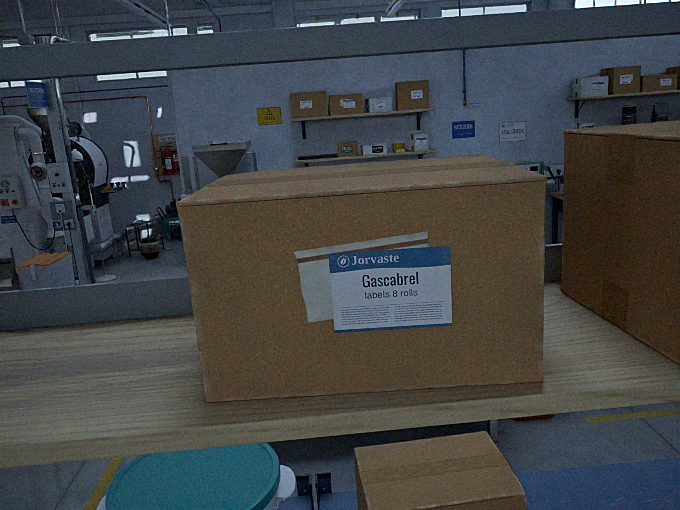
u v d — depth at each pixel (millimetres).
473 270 481
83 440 469
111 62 644
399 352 499
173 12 8544
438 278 481
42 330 729
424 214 470
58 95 5510
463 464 1168
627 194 568
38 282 4938
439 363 502
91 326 730
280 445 3277
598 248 630
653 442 3050
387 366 502
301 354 500
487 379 504
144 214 9274
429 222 471
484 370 503
